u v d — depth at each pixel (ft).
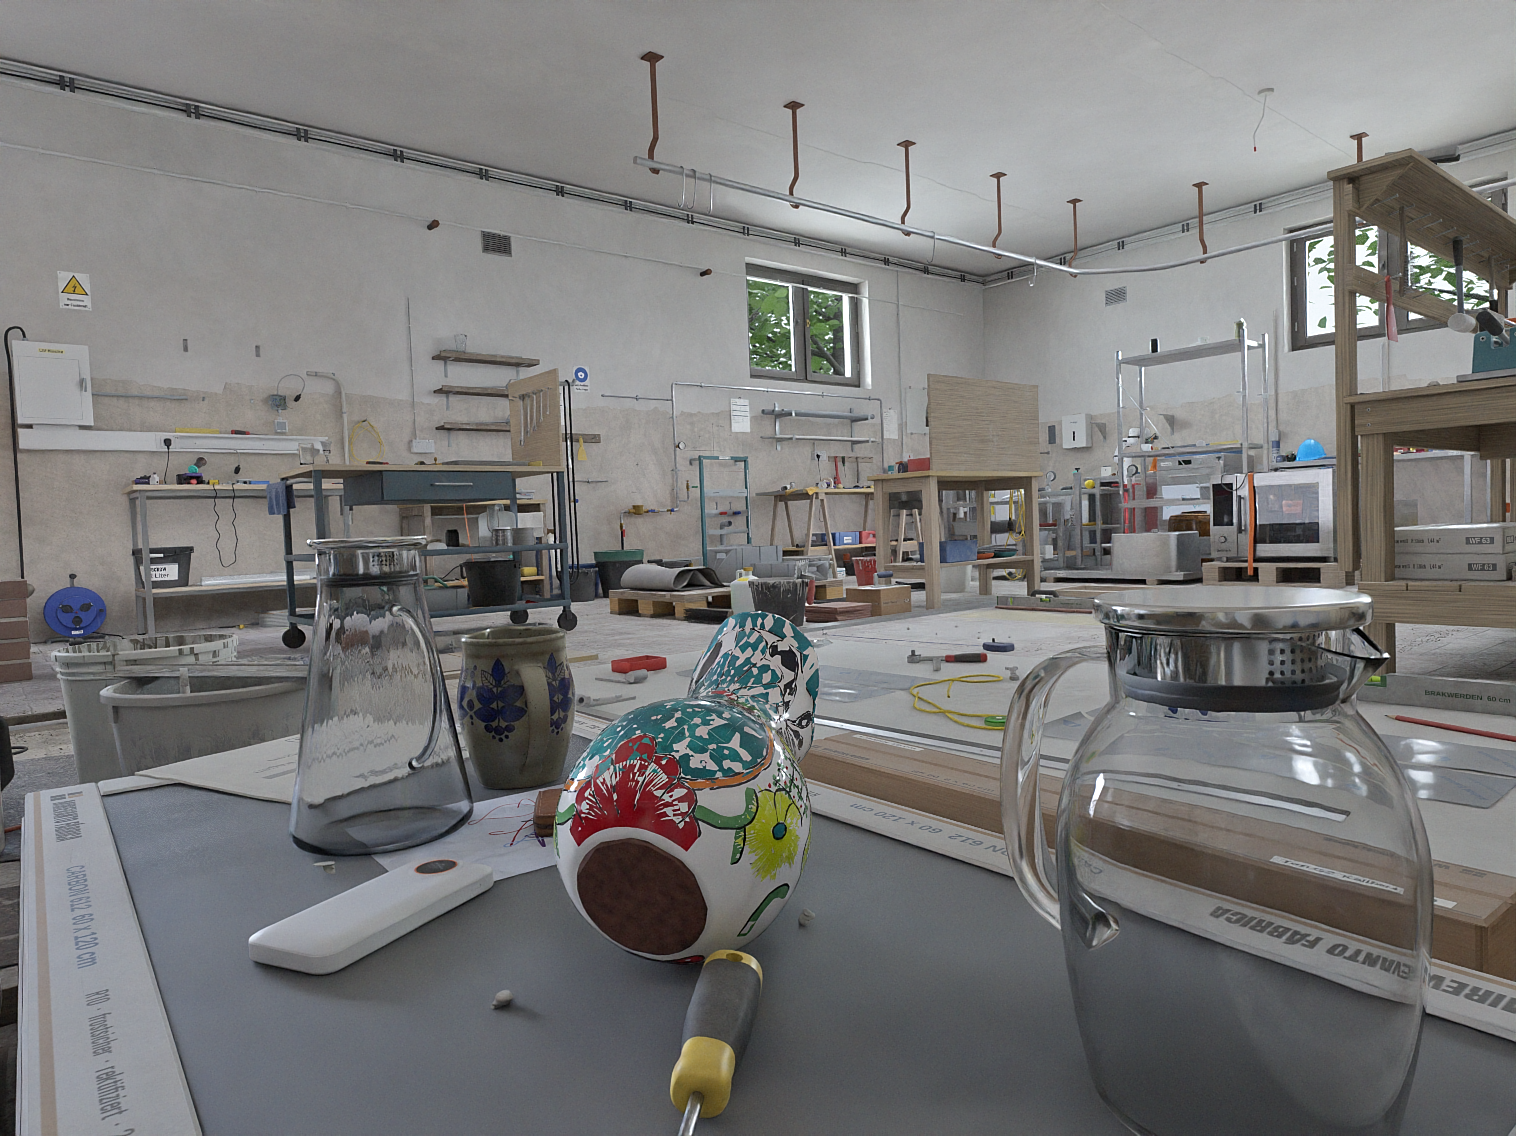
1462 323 10.261
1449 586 8.294
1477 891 1.844
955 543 17.419
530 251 23.821
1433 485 24.989
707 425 27.400
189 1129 1.336
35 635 17.536
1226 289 28.764
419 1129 1.340
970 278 35.011
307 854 2.544
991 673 7.160
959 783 2.724
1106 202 27.529
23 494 17.407
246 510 19.762
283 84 18.520
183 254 19.005
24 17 15.858
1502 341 8.131
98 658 6.183
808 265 29.894
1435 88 20.758
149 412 18.652
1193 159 24.410
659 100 19.835
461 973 1.814
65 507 17.808
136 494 17.449
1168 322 30.200
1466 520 22.645
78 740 6.342
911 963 1.782
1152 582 20.716
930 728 5.375
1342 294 8.888
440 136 21.203
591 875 1.678
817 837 2.518
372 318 21.368
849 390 31.108
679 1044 1.534
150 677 6.040
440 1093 1.424
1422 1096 1.324
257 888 2.306
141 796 3.211
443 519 22.443
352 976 1.819
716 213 27.140
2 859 5.092
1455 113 22.150
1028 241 31.142
